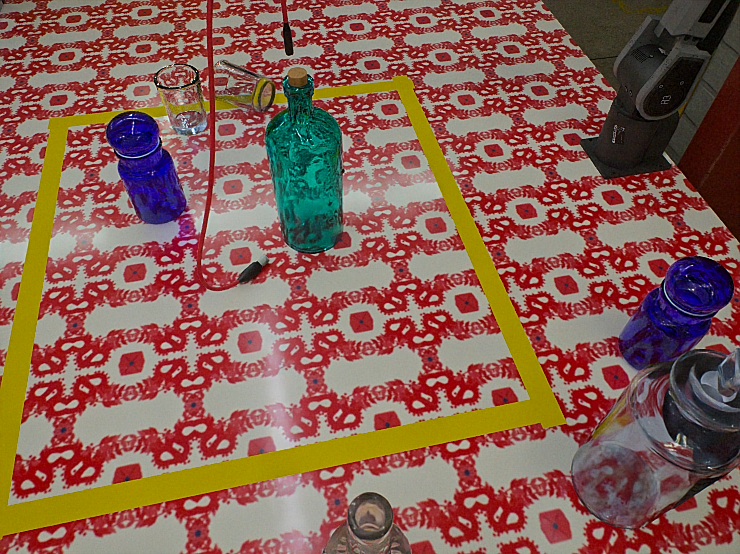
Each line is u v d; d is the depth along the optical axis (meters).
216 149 0.796
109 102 0.858
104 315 0.624
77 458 0.527
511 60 0.946
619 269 0.675
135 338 0.607
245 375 0.582
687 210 0.737
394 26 1.007
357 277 0.662
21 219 0.709
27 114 0.838
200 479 0.516
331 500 0.507
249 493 0.510
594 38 2.698
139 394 0.567
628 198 0.749
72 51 0.942
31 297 0.637
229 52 0.947
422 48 0.964
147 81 0.893
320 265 0.672
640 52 0.694
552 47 0.973
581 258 0.685
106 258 0.673
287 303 0.637
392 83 0.900
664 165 0.783
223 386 0.574
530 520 0.500
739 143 0.839
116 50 0.946
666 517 0.503
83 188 0.745
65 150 0.790
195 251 0.682
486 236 0.704
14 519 0.493
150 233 0.698
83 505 0.501
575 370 0.591
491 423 0.554
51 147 0.793
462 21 1.021
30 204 0.725
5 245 0.683
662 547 0.488
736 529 0.498
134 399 0.564
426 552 0.482
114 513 0.498
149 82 0.892
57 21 0.999
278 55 0.944
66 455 0.528
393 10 1.041
